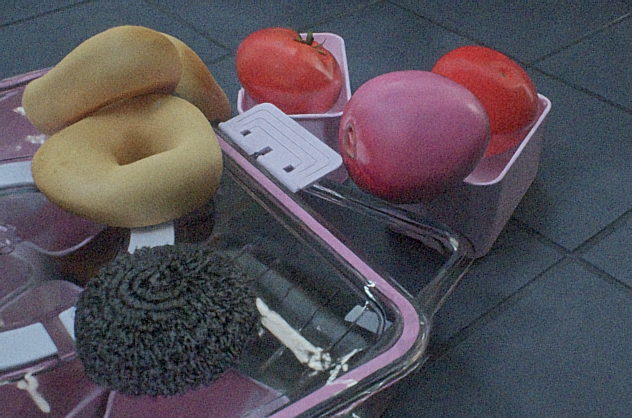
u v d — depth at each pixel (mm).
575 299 562
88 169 453
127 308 366
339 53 721
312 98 633
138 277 382
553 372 510
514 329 538
